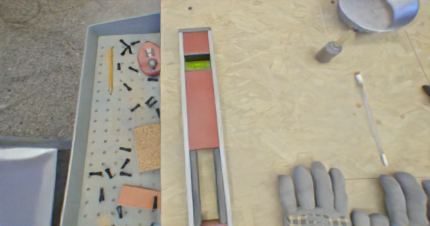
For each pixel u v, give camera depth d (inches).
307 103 14.79
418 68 15.65
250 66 15.67
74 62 57.71
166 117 14.45
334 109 14.67
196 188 11.97
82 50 58.92
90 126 18.67
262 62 15.78
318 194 12.05
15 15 62.27
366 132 14.17
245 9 17.30
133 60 20.72
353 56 15.97
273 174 13.32
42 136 51.42
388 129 14.24
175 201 12.82
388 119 14.46
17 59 57.88
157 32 21.65
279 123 14.35
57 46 59.24
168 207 12.72
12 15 62.25
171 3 17.47
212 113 13.36
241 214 12.61
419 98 14.93
